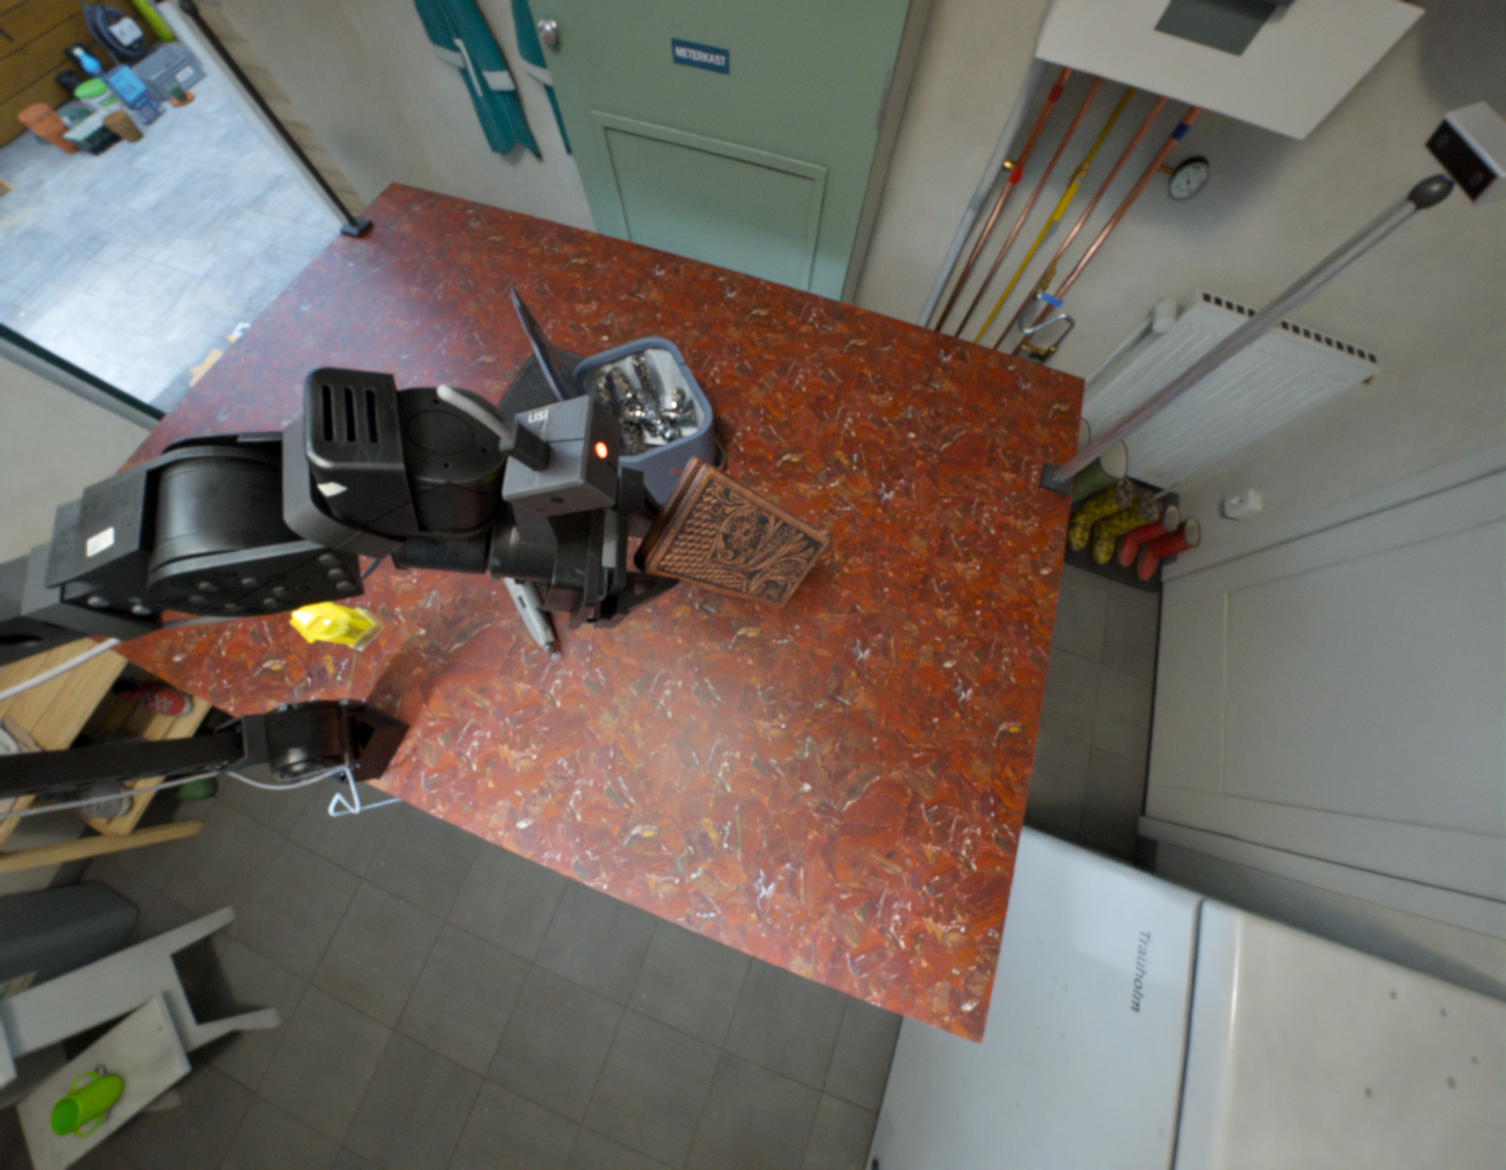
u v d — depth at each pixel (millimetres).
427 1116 1043
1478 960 628
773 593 421
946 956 594
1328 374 1004
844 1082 1103
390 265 971
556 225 1026
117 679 1091
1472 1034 474
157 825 1219
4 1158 946
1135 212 948
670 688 697
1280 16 487
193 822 1209
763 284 983
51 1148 796
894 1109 1002
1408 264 832
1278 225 869
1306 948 503
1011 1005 803
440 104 1257
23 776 310
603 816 636
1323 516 1099
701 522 304
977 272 1196
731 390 885
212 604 185
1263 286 973
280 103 1079
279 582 190
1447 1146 438
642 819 637
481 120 1210
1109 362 1285
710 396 878
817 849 632
